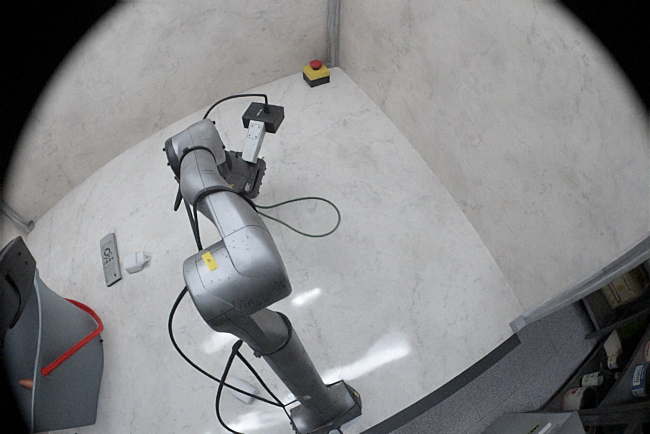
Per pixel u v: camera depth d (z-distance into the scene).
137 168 0.817
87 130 0.669
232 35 0.704
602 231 0.383
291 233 0.743
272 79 0.942
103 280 0.690
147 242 0.730
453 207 0.780
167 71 0.694
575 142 0.363
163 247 0.726
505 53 0.390
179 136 0.340
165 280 0.696
